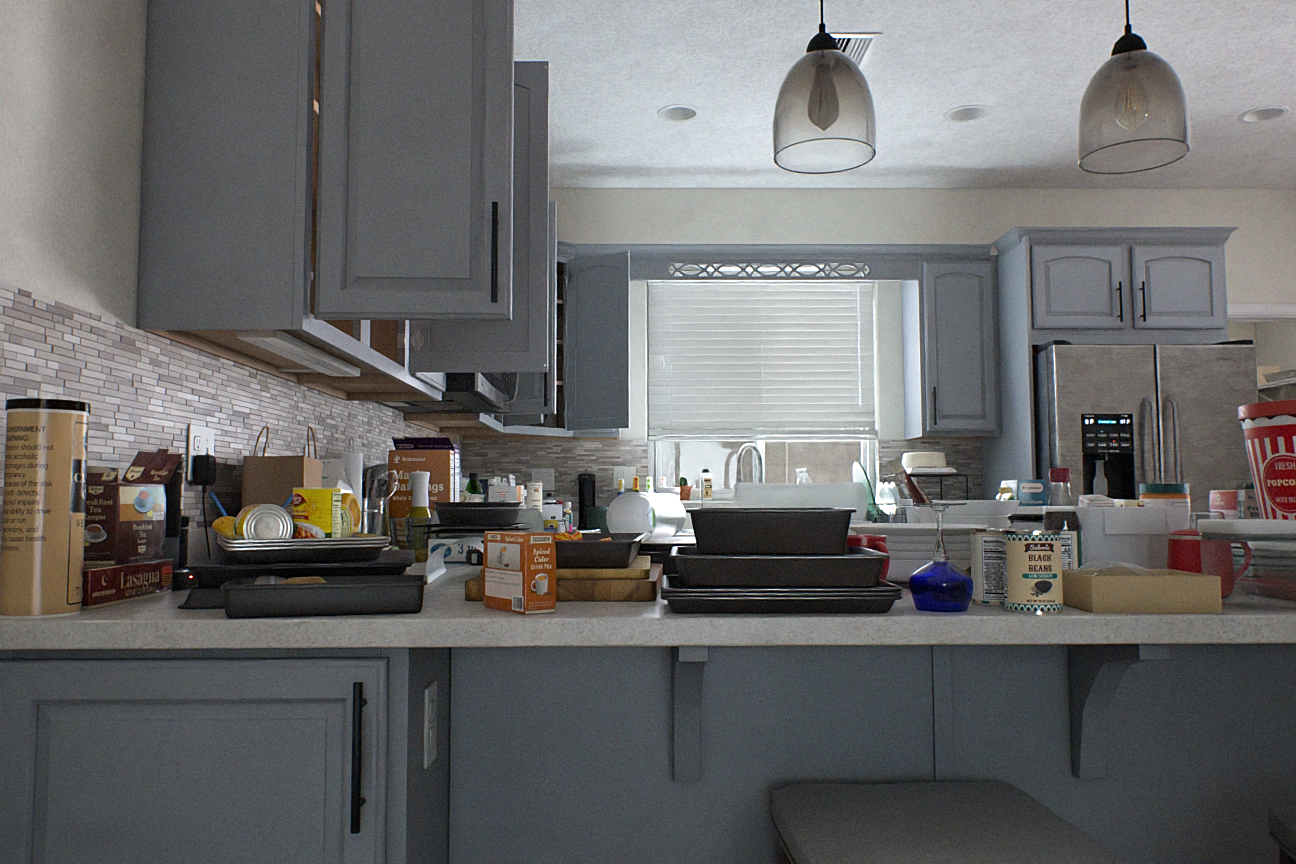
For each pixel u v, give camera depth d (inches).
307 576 57.93
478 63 74.22
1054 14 133.45
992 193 207.61
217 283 71.17
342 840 50.83
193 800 50.79
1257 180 203.28
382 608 52.92
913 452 188.74
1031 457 177.61
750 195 206.94
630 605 57.23
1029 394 178.42
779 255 193.47
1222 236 182.23
